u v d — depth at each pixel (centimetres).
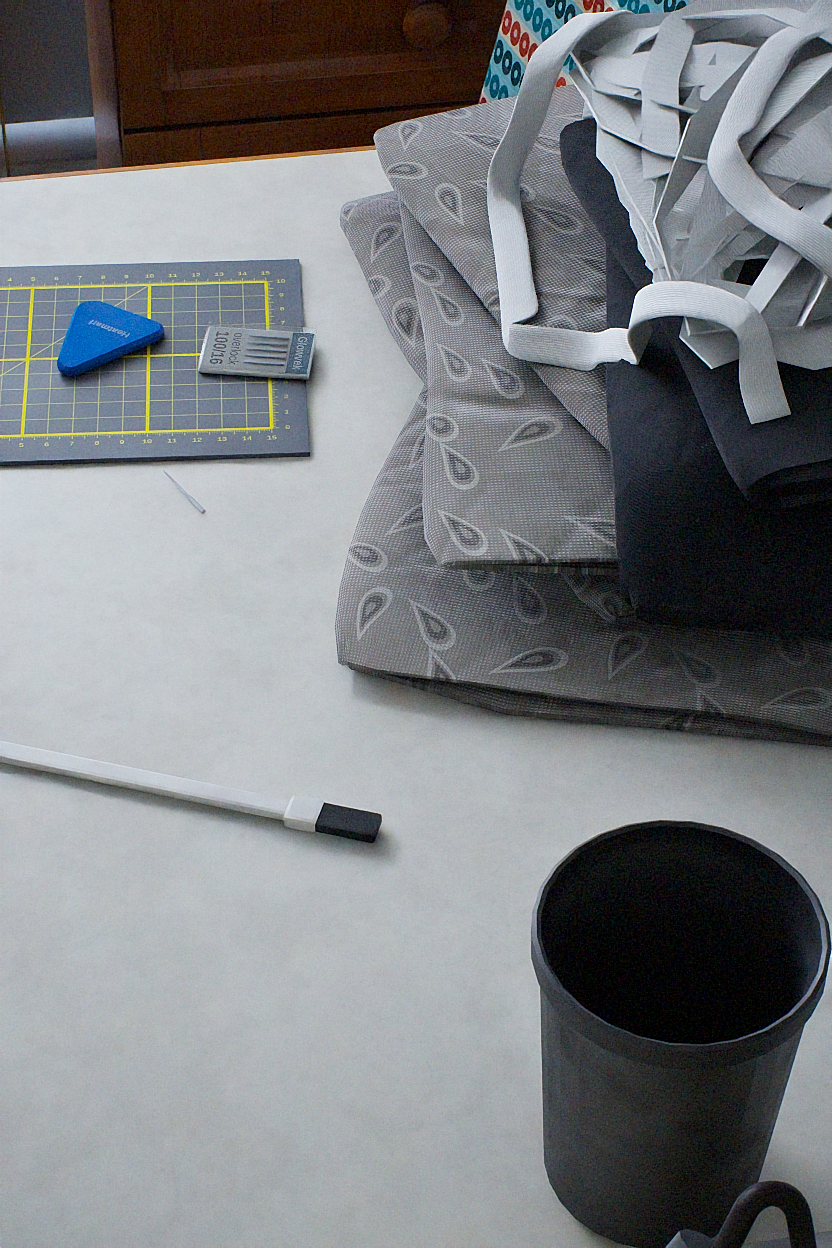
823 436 87.8
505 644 93.7
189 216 115.2
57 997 83.2
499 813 89.3
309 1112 80.1
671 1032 79.5
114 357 106.8
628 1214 75.2
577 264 102.9
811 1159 79.1
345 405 105.6
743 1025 77.5
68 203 115.8
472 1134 79.6
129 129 183.8
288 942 85.0
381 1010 83.0
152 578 97.8
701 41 103.2
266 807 88.7
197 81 181.6
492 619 94.5
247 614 96.4
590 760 91.2
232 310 109.7
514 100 112.0
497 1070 81.4
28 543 99.1
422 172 107.5
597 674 92.8
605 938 76.3
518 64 157.7
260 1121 79.8
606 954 76.8
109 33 182.1
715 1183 74.2
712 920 76.0
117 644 95.1
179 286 110.9
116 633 95.6
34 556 98.6
